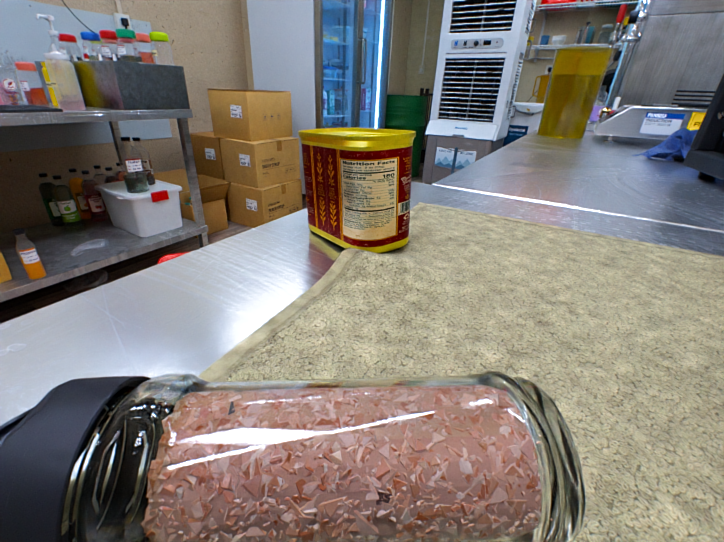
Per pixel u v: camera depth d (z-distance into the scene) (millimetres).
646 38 1282
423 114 3975
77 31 2011
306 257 263
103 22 2103
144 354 163
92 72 1543
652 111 980
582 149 902
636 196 472
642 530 100
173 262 248
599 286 230
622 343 177
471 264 253
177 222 1993
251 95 2210
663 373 158
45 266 1540
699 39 1216
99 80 1538
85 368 154
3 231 1972
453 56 2925
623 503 106
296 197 2671
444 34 2900
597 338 180
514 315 196
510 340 176
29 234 1848
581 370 158
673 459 120
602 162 723
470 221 340
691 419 136
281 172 2507
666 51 1267
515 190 477
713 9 1175
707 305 213
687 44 1235
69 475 67
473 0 2844
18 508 64
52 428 71
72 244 1755
